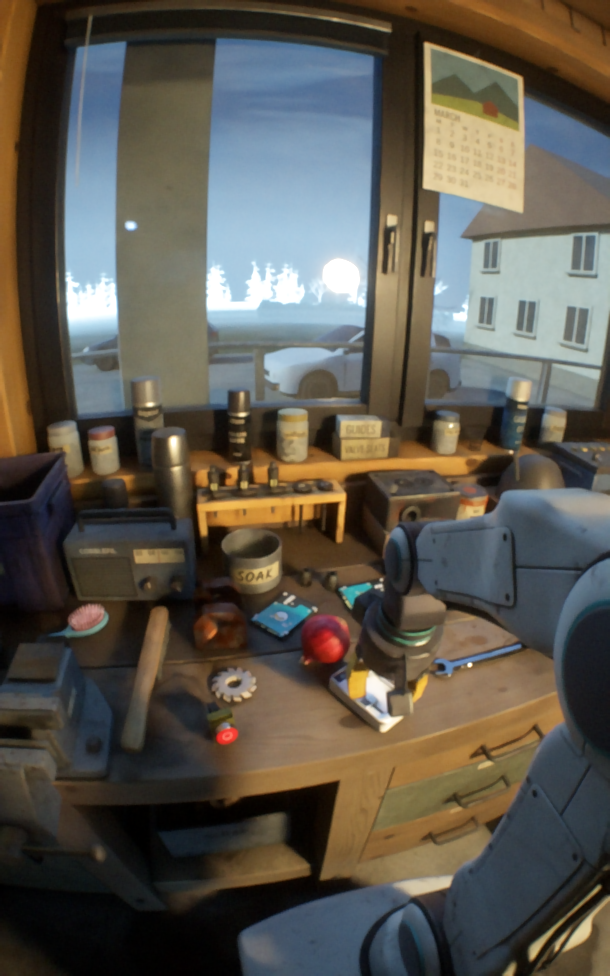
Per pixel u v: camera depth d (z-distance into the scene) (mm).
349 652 650
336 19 583
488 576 225
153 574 713
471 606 260
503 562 208
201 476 931
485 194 862
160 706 535
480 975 153
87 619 657
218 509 842
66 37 487
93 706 502
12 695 373
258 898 861
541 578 179
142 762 452
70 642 625
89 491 884
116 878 640
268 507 938
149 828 939
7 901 693
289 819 813
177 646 644
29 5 416
